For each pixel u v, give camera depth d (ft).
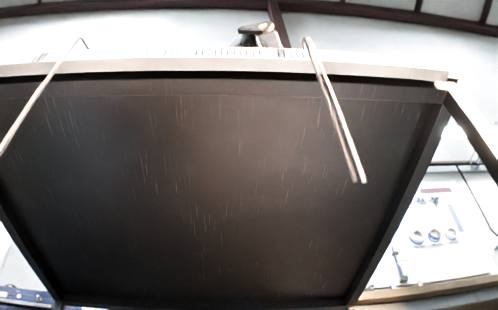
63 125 2.706
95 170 3.029
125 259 3.930
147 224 3.519
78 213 3.399
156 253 3.852
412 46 18.908
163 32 19.129
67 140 2.805
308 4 21.122
